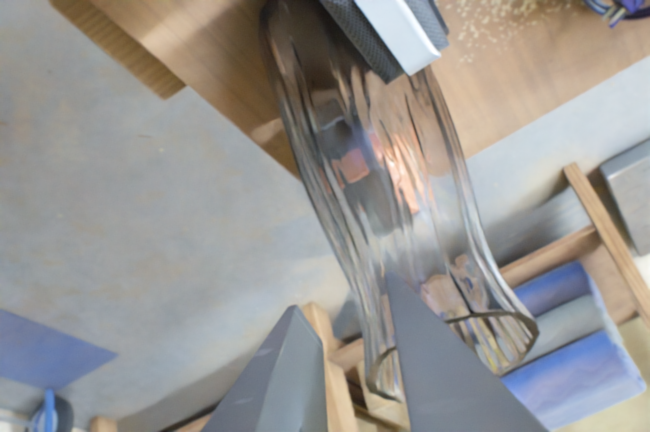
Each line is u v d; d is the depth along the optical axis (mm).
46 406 2060
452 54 415
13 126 1308
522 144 1710
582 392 1722
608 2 411
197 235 1696
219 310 1991
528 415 72
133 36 355
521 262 1776
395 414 2052
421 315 94
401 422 2062
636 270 1615
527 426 71
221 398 2454
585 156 1810
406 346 90
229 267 1834
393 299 100
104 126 1359
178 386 2305
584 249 1784
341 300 2106
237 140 1473
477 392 78
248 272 1873
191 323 2011
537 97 463
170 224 1639
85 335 1931
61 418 2064
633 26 432
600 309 1763
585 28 423
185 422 2544
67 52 1210
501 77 440
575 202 1976
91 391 2194
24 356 1930
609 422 2190
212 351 2171
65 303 1791
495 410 74
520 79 446
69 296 1771
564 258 1797
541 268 1811
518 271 1795
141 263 1732
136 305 1873
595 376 1688
